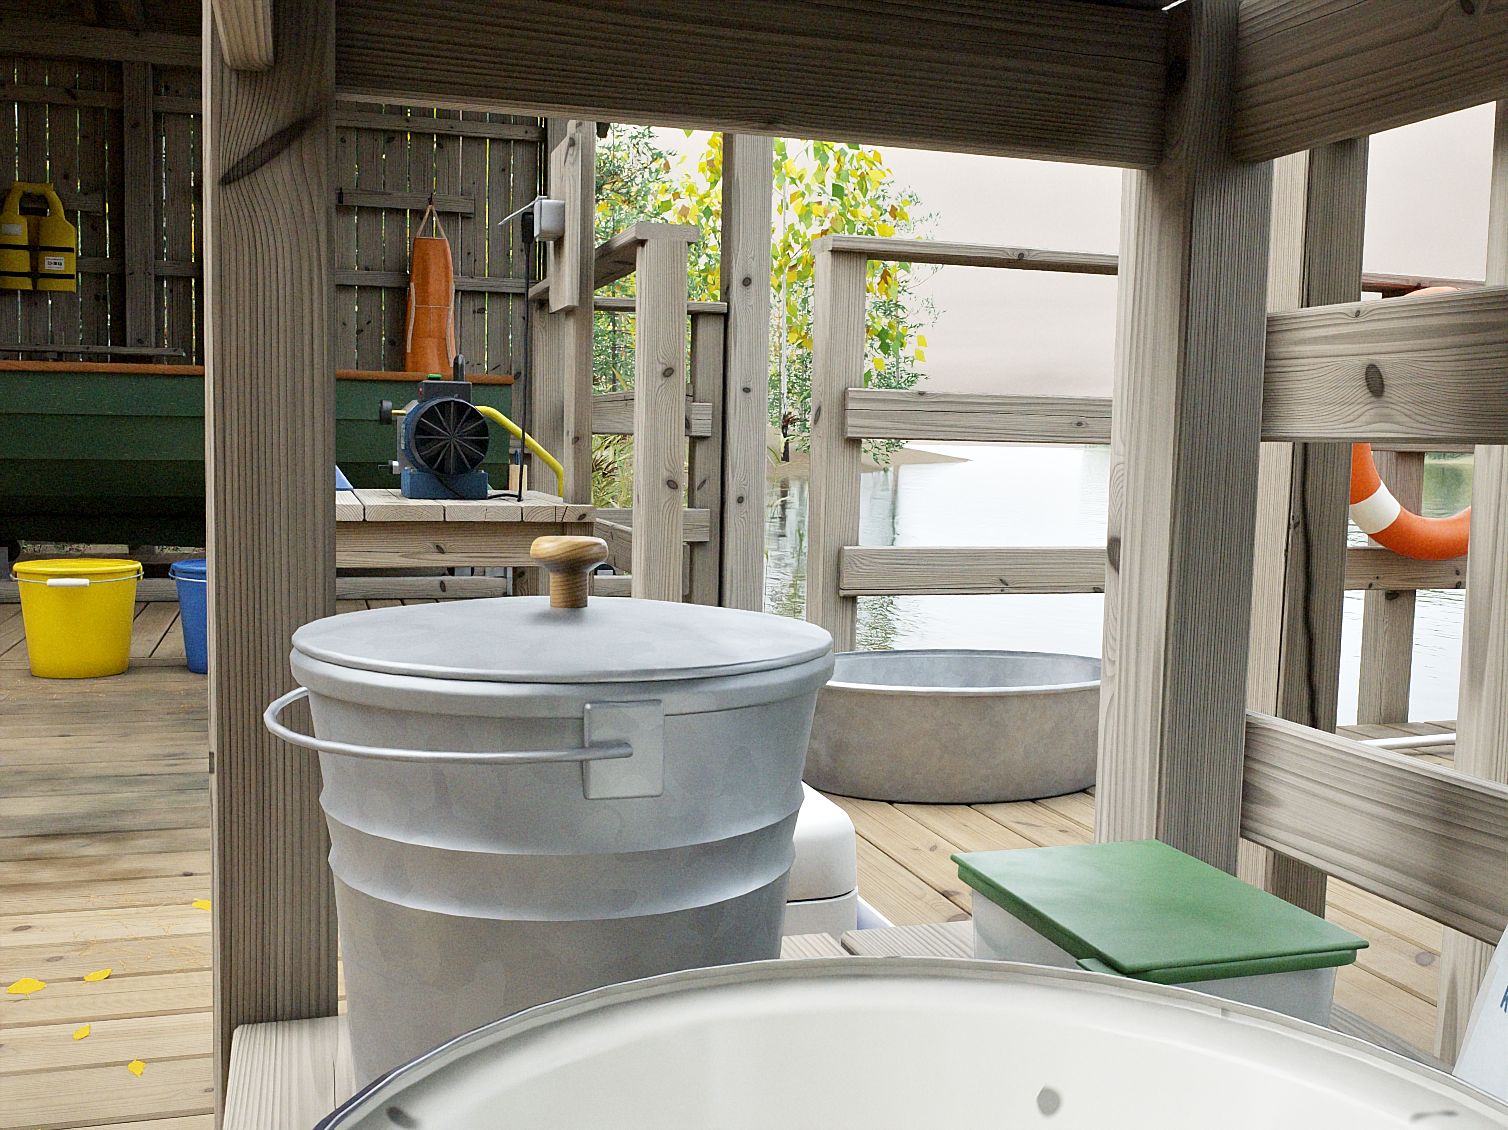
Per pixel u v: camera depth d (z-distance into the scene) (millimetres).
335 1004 730
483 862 514
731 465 4154
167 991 1521
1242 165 838
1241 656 868
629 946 525
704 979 476
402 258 7087
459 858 515
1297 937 638
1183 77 833
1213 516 854
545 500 2991
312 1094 640
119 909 1776
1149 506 870
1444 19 678
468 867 516
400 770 518
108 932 1694
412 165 7061
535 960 520
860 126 797
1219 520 855
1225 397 849
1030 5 820
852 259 2731
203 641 3475
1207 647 861
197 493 4859
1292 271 1330
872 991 481
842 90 792
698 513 4135
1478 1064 475
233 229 681
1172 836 865
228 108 675
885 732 2366
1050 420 2859
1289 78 786
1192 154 829
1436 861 905
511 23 737
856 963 489
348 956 568
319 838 718
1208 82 827
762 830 554
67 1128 1226
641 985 463
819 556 2772
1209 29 824
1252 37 816
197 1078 1318
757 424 4166
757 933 567
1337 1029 736
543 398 3839
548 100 746
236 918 710
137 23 6437
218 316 682
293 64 682
